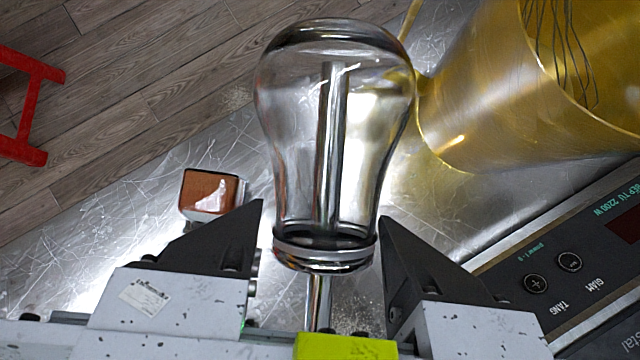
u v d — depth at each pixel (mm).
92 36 1295
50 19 1298
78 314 121
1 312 427
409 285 144
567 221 394
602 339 333
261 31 1310
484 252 425
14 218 1222
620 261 358
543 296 358
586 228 385
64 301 430
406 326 139
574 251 375
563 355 331
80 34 1299
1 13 1296
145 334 105
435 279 145
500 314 131
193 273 124
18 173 1238
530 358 122
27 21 1296
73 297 430
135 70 1285
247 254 139
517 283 372
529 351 123
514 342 125
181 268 125
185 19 1309
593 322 338
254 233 153
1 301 428
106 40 1294
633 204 386
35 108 1263
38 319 116
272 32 1311
